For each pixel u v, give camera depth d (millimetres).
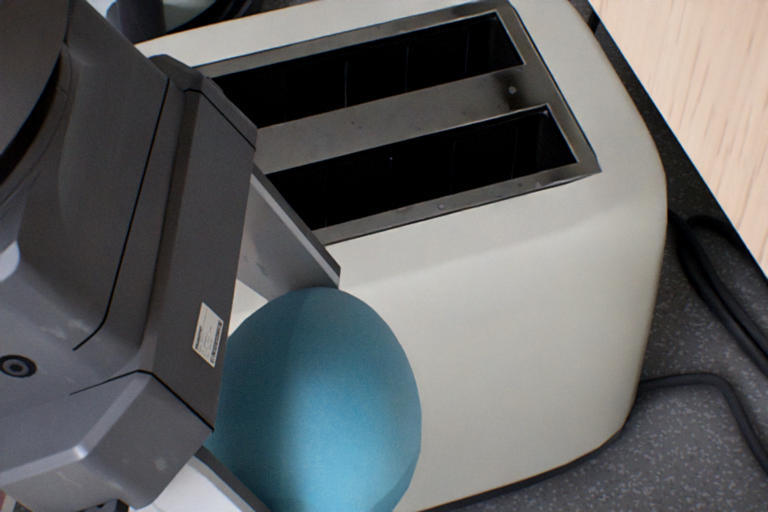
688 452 851
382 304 679
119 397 375
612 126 723
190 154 416
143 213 397
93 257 377
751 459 849
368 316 464
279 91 754
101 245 380
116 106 401
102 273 378
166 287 391
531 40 822
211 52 743
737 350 887
